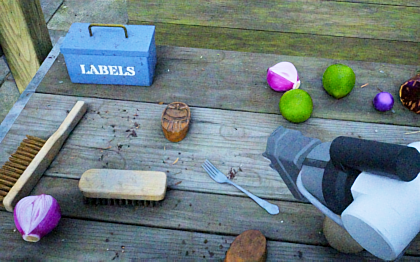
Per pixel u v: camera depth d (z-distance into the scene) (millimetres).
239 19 2228
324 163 498
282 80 914
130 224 715
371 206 409
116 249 673
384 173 407
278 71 949
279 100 942
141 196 703
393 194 411
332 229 648
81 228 700
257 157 819
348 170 467
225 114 906
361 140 445
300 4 2128
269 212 726
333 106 930
